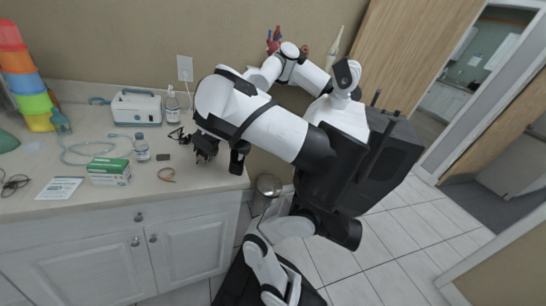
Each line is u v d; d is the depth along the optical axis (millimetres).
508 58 2203
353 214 601
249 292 1171
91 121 889
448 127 2692
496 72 2287
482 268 1431
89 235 708
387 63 1360
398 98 1622
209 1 933
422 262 1845
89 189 636
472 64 5542
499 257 1352
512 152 3023
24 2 753
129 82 1006
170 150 857
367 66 1311
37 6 770
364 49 1225
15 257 654
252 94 350
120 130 885
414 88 1621
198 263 1087
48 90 824
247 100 341
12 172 627
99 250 770
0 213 533
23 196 578
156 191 681
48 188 609
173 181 723
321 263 1592
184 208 801
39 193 593
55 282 780
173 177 744
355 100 675
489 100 2351
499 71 2274
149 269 951
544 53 1980
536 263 1209
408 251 1901
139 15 879
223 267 1222
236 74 370
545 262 1177
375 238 1922
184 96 1116
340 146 351
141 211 730
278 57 704
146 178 714
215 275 1243
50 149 724
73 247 714
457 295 1557
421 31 1309
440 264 1878
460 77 5776
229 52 1086
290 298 1054
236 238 1582
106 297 953
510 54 2189
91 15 831
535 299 1215
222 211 908
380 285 1578
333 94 535
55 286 798
